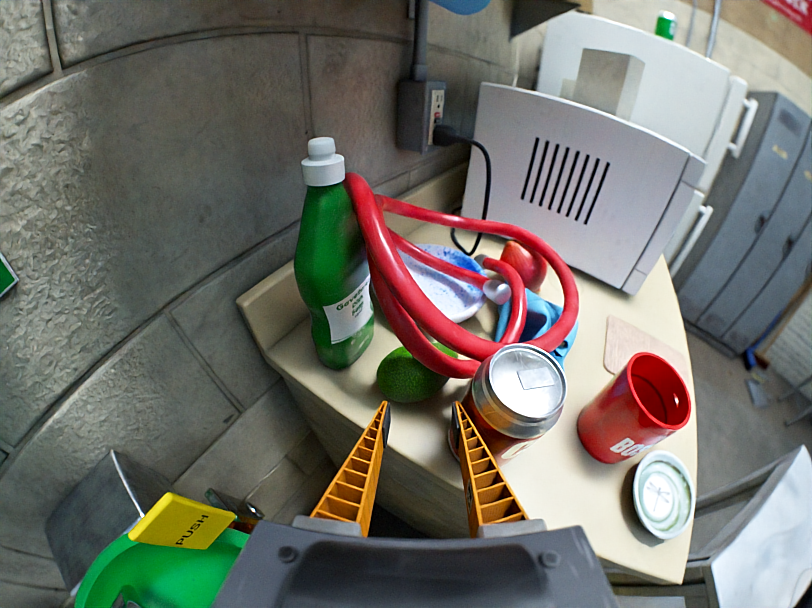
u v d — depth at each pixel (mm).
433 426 266
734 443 913
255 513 177
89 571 93
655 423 162
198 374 261
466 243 492
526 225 450
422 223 523
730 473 800
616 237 363
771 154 582
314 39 188
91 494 141
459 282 401
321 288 218
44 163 76
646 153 264
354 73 249
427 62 331
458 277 373
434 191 505
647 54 378
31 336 100
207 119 161
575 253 424
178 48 110
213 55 133
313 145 164
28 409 100
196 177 180
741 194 855
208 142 173
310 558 50
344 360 293
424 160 466
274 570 60
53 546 90
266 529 74
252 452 398
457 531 445
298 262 212
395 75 299
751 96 594
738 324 1210
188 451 277
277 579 57
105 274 145
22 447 94
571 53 503
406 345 222
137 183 141
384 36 249
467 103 491
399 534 855
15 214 70
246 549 65
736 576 83
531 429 152
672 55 334
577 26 439
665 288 442
